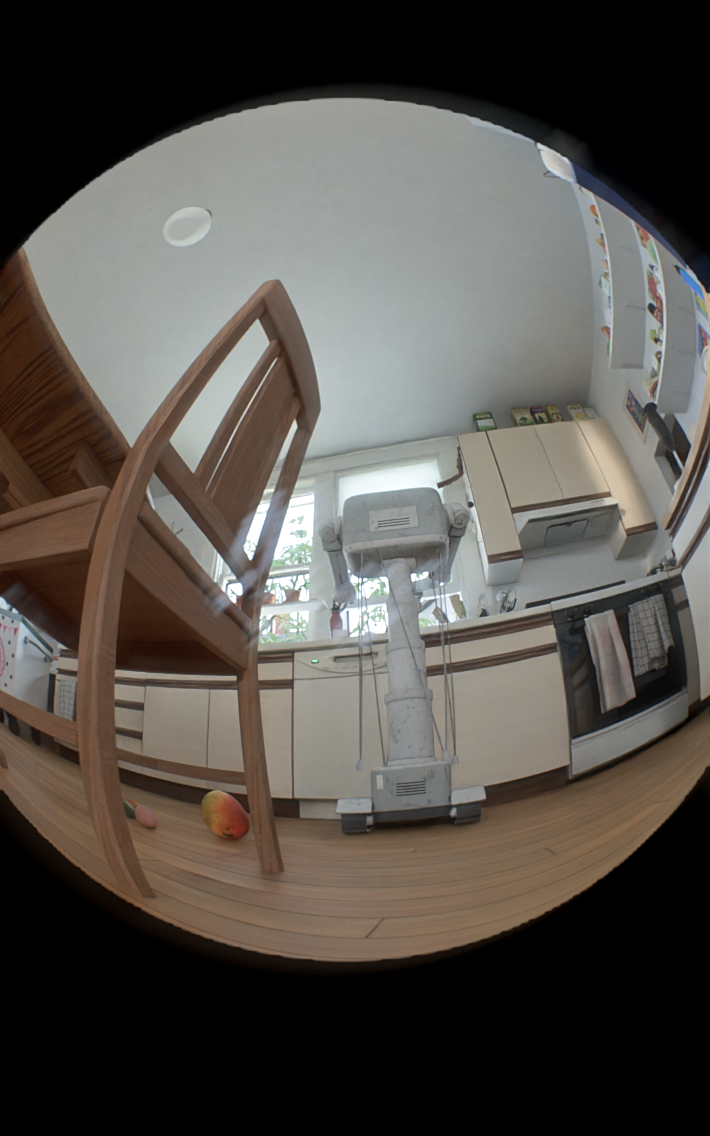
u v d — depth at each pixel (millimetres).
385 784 1069
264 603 2810
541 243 1887
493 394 3045
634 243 1085
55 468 736
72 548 368
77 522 389
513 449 2780
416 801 1018
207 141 1124
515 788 1430
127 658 725
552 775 1404
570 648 1645
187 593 516
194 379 517
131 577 407
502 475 2683
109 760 252
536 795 1326
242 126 1048
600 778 1054
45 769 808
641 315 1538
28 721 260
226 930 131
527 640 1753
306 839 875
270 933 151
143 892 153
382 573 1741
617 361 1872
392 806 1021
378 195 1745
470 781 1459
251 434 689
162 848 441
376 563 1744
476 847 556
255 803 521
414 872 434
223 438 608
